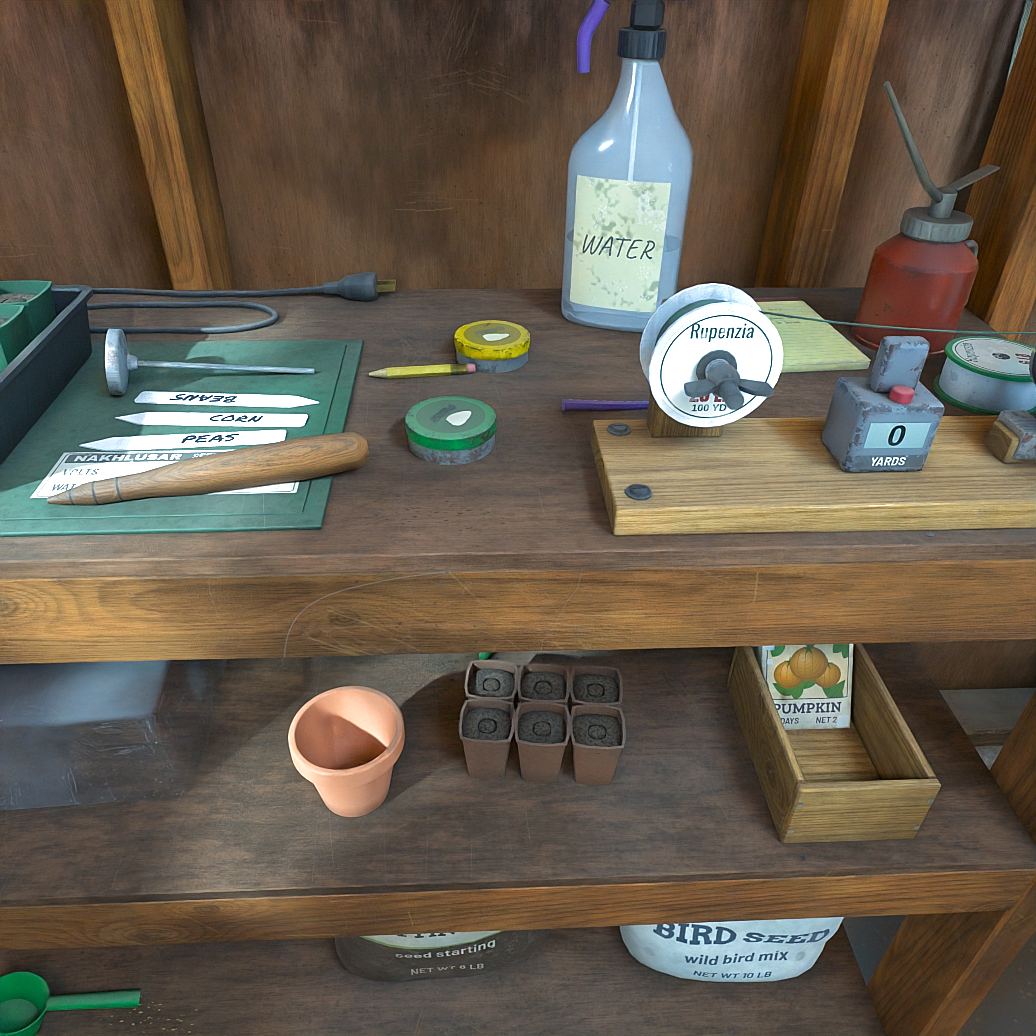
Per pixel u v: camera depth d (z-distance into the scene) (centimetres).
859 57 70.1
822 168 75.3
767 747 67.5
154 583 43.4
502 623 46.3
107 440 51.3
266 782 68.9
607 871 62.8
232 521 44.8
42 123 78.1
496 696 70.5
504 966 92.1
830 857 64.0
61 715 74.5
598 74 77.8
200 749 71.6
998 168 61.7
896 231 88.0
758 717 69.5
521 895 63.4
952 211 62.4
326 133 79.7
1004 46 78.0
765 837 65.3
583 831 65.6
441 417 51.3
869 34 69.1
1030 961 106.7
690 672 79.9
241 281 87.9
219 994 92.7
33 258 85.4
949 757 72.0
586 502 47.3
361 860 63.3
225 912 62.9
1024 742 66.4
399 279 88.6
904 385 44.9
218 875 62.1
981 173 61.4
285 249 86.1
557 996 93.0
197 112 76.1
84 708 75.2
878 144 82.7
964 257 60.8
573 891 63.4
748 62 77.8
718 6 75.0
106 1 65.4
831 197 76.9
